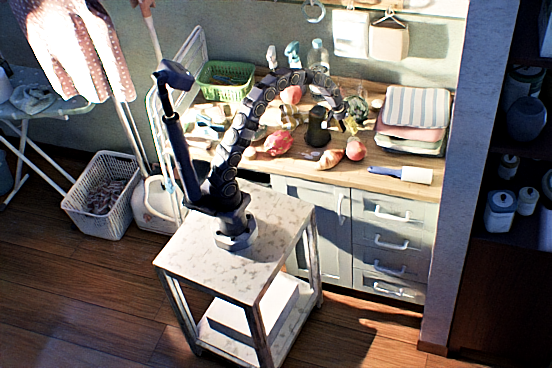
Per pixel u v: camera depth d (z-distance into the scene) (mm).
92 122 3273
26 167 3566
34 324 2862
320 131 2244
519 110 1608
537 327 2238
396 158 2226
